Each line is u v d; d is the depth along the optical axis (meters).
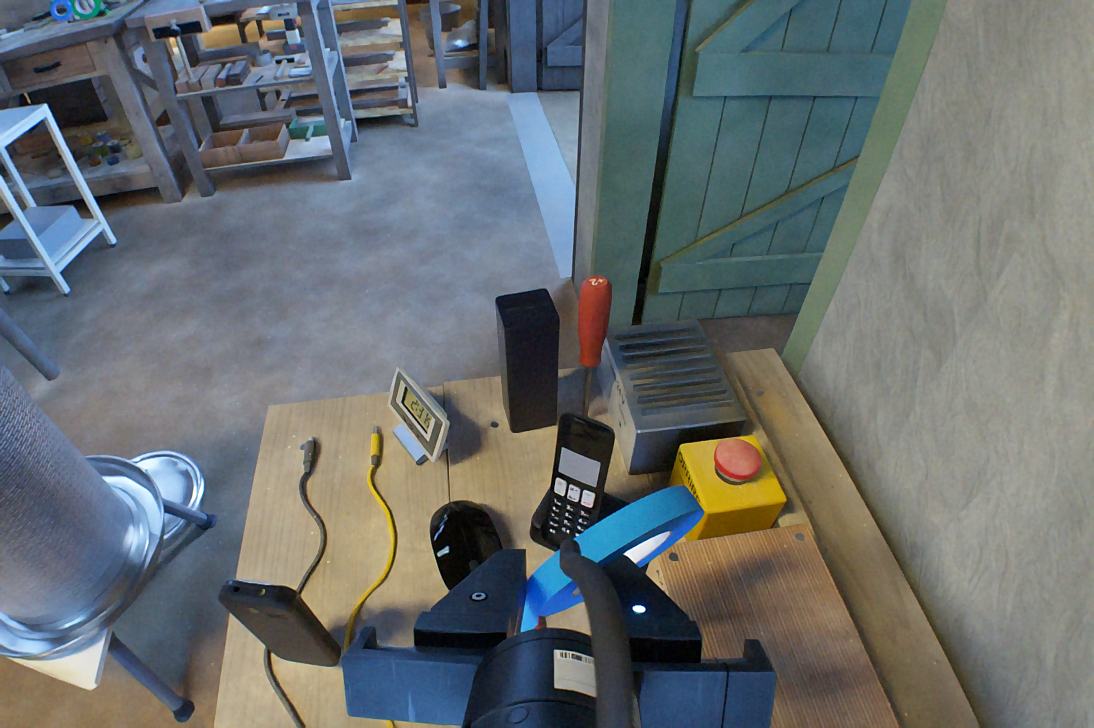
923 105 0.458
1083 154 0.321
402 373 0.609
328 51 2.682
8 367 1.965
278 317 2.110
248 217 2.594
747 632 0.409
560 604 0.293
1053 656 0.378
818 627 0.409
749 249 1.837
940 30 0.421
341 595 0.520
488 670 0.183
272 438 0.643
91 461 1.249
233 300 2.185
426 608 0.511
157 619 1.351
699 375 0.595
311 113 3.145
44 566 0.925
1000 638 0.433
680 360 0.602
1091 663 0.342
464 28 3.629
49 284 2.306
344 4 2.708
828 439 0.673
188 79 2.238
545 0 3.125
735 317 2.071
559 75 3.441
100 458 1.246
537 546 0.550
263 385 1.880
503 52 3.481
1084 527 0.353
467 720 0.167
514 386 0.584
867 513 0.566
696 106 1.477
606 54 1.389
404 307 2.136
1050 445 0.379
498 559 0.278
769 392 0.678
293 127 2.870
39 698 1.203
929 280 0.485
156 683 1.137
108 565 1.053
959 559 0.479
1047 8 0.316
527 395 0.599
